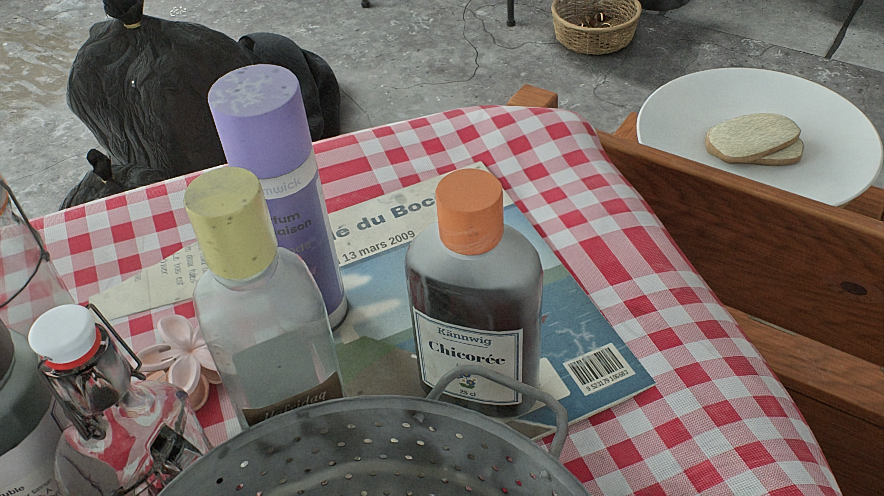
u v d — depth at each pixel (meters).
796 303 0.902
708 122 1.149
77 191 1.737
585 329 0.620
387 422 0.430
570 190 0.728
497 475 0.425
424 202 0.732
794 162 1.074
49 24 2.554
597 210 0.705
